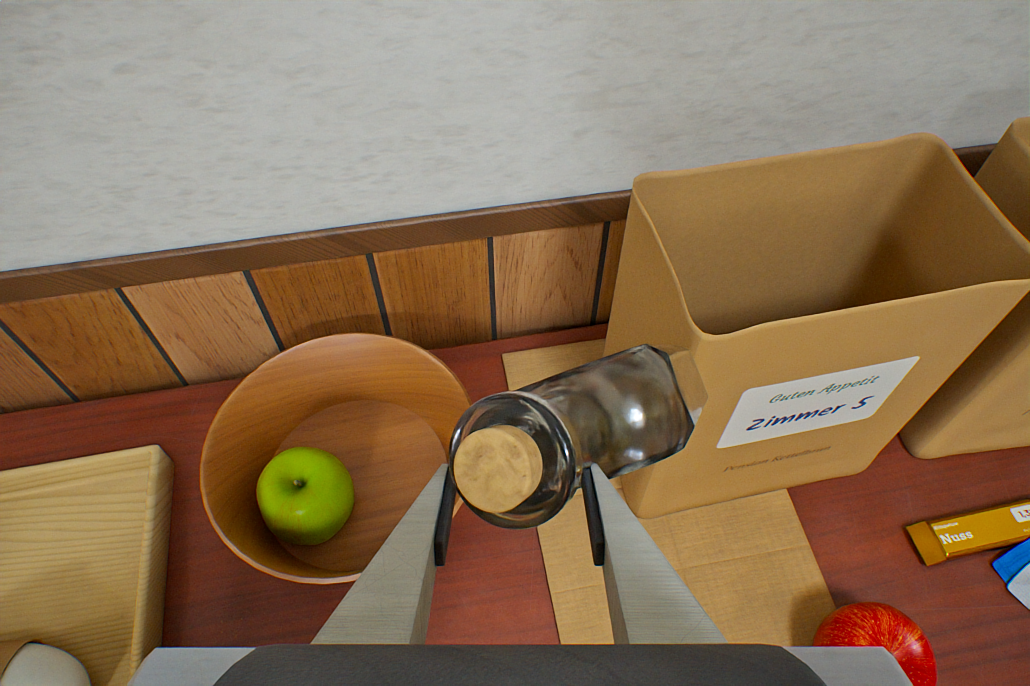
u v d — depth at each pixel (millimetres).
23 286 540
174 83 438
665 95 514
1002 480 612
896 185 506
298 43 432
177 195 507
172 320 603
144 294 572
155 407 650
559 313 695
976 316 425
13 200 486
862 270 573
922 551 568
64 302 563
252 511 570
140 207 510
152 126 459
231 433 573
